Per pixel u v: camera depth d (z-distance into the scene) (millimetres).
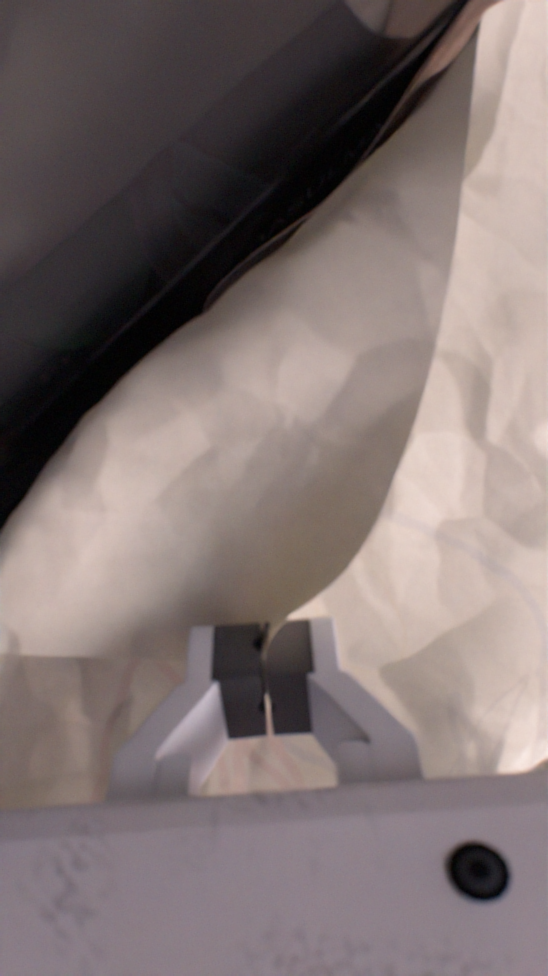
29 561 157
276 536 169
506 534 177
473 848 102
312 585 156
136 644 166
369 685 177
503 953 91
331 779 180
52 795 189
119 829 109
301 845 104
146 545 165
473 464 175
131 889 101
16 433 193
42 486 161
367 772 122
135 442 161
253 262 221
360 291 152
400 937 93
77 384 196
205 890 100
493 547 177
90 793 187
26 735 189
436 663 177
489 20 166
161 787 123
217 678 144
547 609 181
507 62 177
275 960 92
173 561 168
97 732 186
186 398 159
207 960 93
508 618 179
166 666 179
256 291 158
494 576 177
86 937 97
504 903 96
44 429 206
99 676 183
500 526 177
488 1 190
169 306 202
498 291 179
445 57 201
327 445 162
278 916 97
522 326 178
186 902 99
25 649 156
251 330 155
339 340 153
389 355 152
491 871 99
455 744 181
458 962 90
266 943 94
